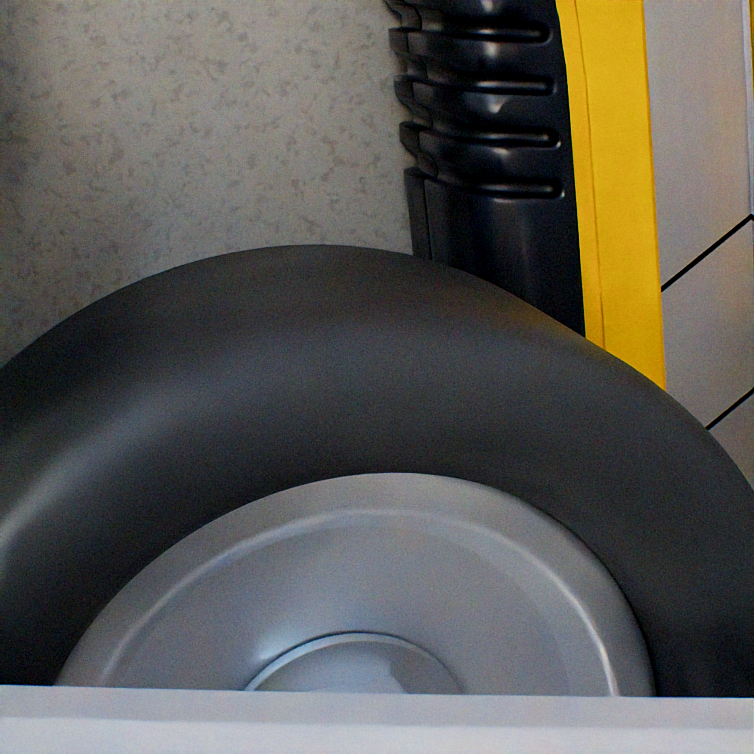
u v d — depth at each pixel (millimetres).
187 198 124
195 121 123
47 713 59
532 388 86
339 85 125
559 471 88
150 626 91
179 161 123
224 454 83
